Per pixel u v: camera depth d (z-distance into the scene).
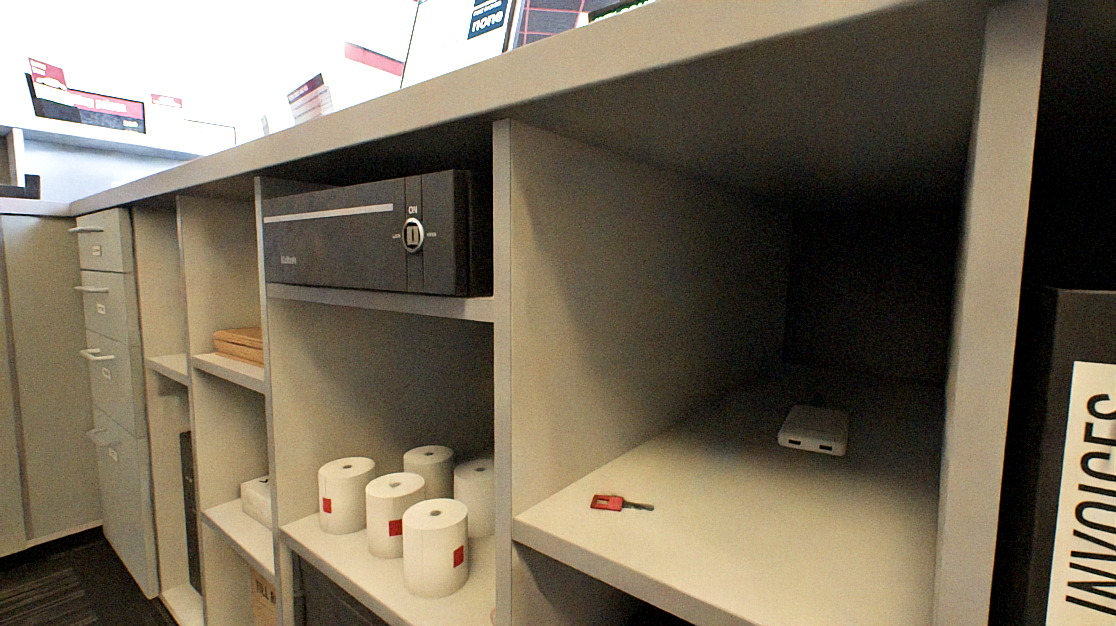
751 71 0.277
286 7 4.641
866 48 0.247
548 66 0.320
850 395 0.787
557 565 0.456
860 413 0.692
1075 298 0.229
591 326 0.475
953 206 0.884
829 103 0.332
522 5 1.049
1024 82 0.201
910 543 0.370
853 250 0.975
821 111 0.349
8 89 3.471
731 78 0.288
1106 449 0.226
